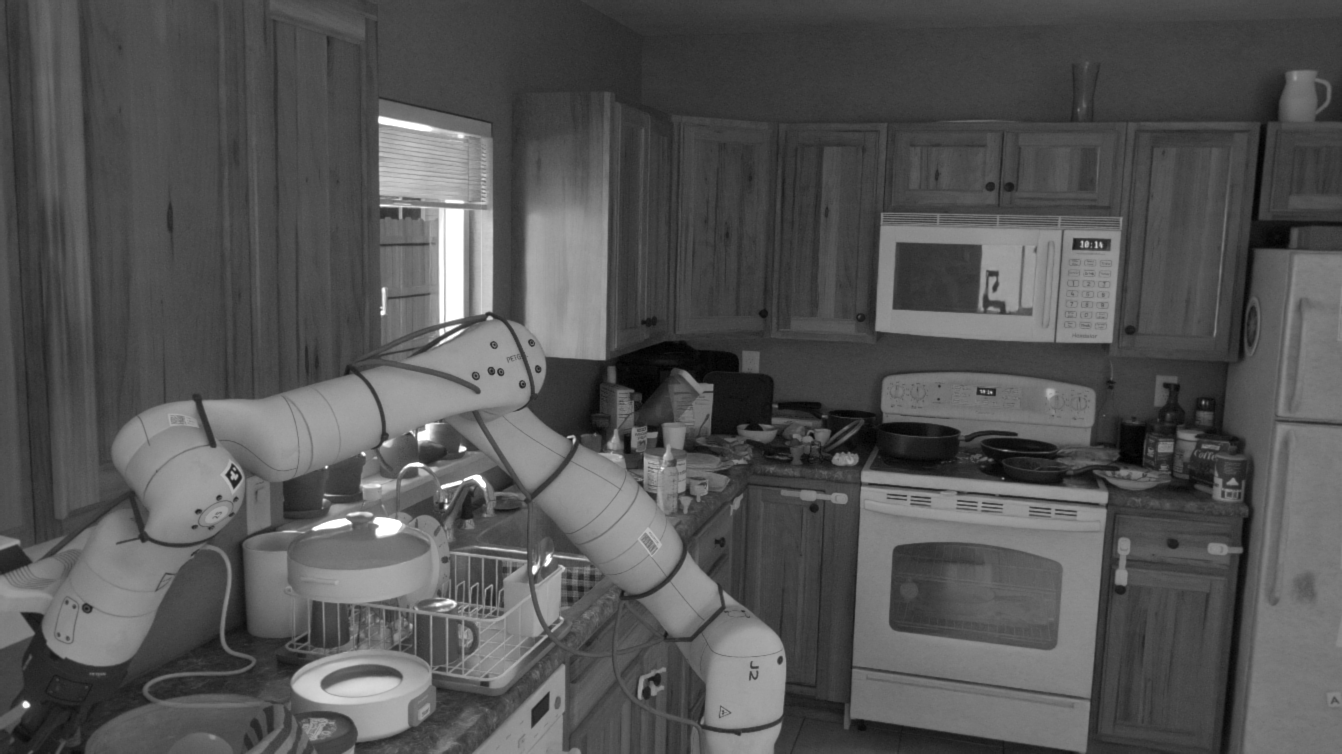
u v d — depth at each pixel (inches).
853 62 158.89
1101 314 137.67
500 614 85.42
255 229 62.73
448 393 38.22
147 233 54.95
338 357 71.90
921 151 145.68
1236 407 141.02
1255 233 146.58
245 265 61.89
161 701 69.11
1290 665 123.93
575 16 140.77
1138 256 139.32
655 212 137.40
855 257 149.91
